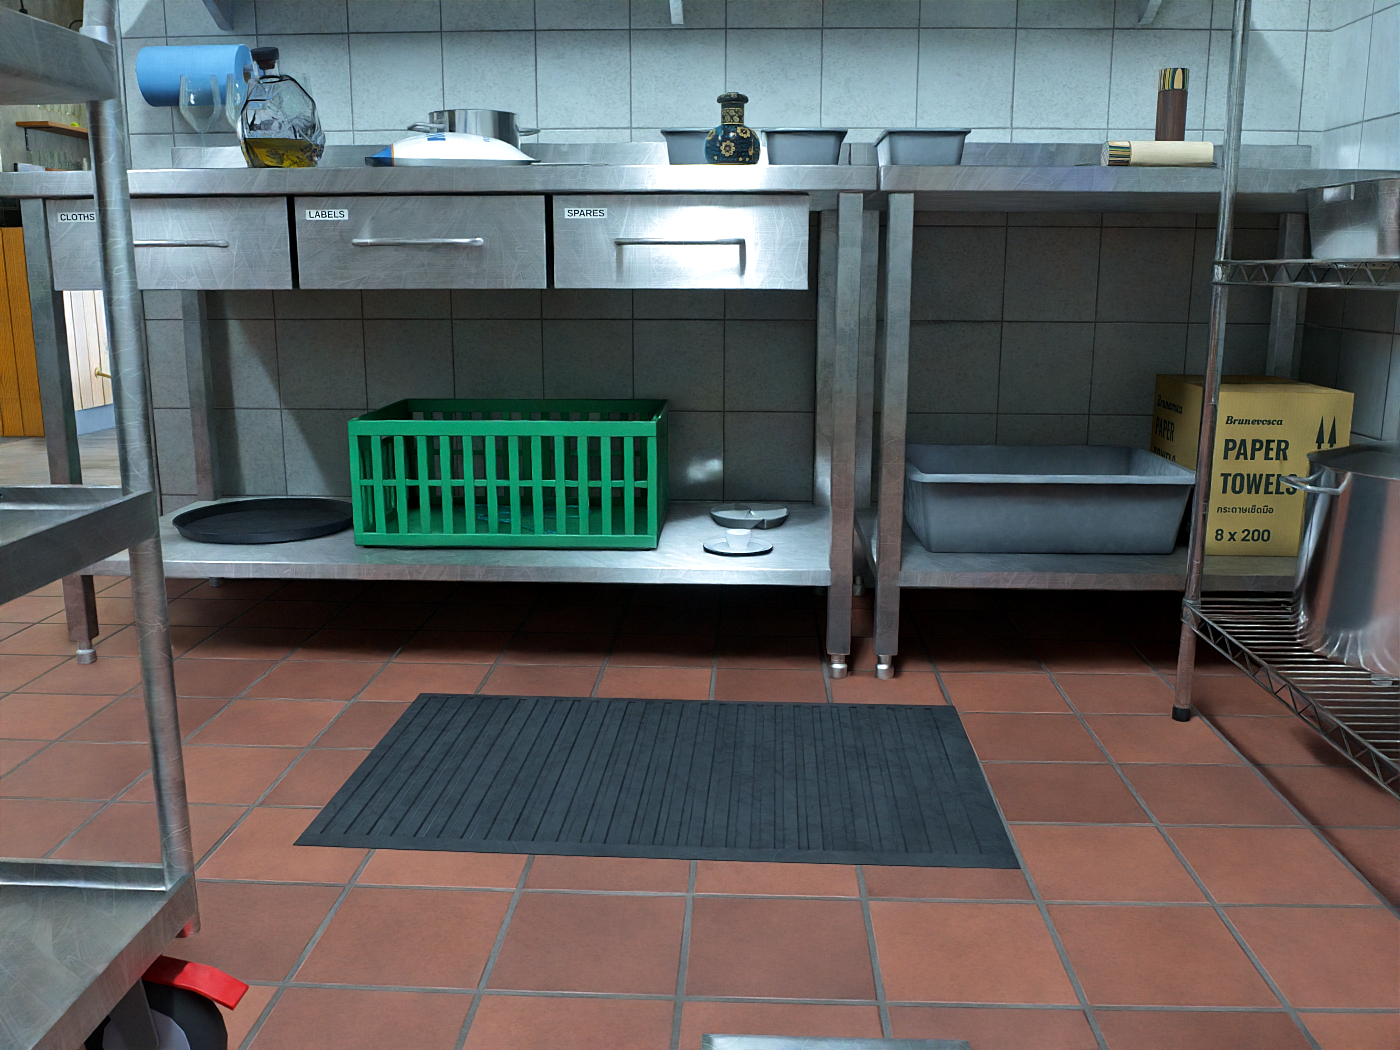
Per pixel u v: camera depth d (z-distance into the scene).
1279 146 2.423
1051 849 1.467
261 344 2.625
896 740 1.805
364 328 2.608
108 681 2.057
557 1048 1.087
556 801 1.594
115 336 0.891
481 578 2.072
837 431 1.989
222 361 2.637
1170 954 1.236
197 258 1.969
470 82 2.487
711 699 1.985
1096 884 1.381
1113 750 1.772
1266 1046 1.084
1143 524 2.129
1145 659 2.190
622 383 2.609
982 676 2.099
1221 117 2.435
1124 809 1.576
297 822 1.534
